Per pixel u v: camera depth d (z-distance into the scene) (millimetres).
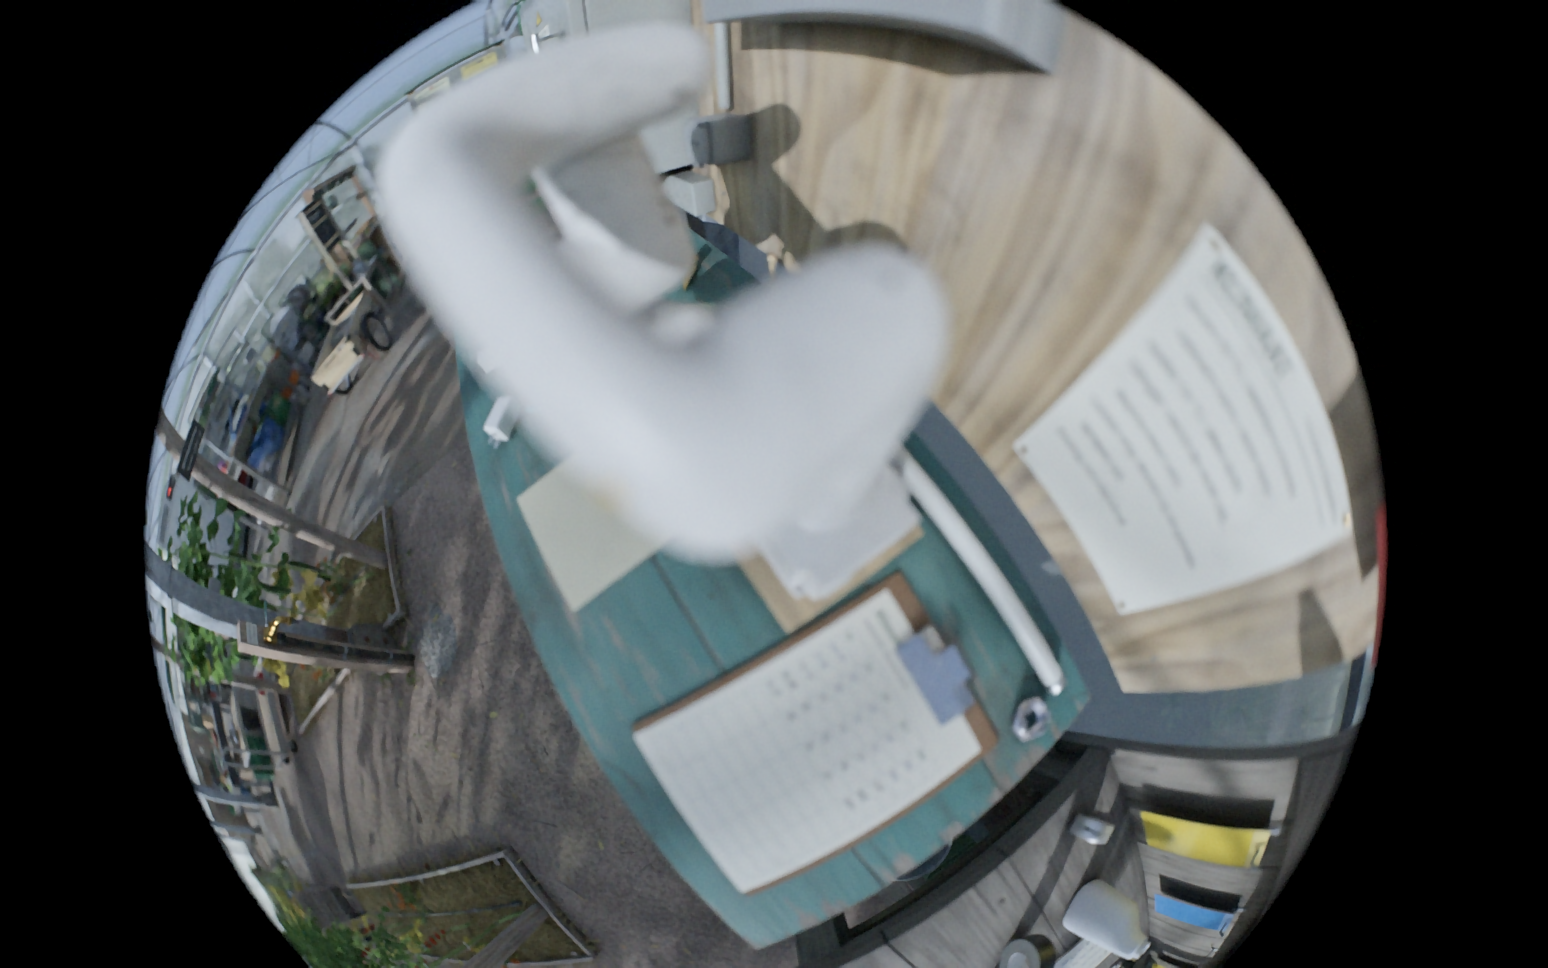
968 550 373
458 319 76
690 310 269
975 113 110
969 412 350
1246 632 121
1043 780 429
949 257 245
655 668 362
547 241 70
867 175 238
